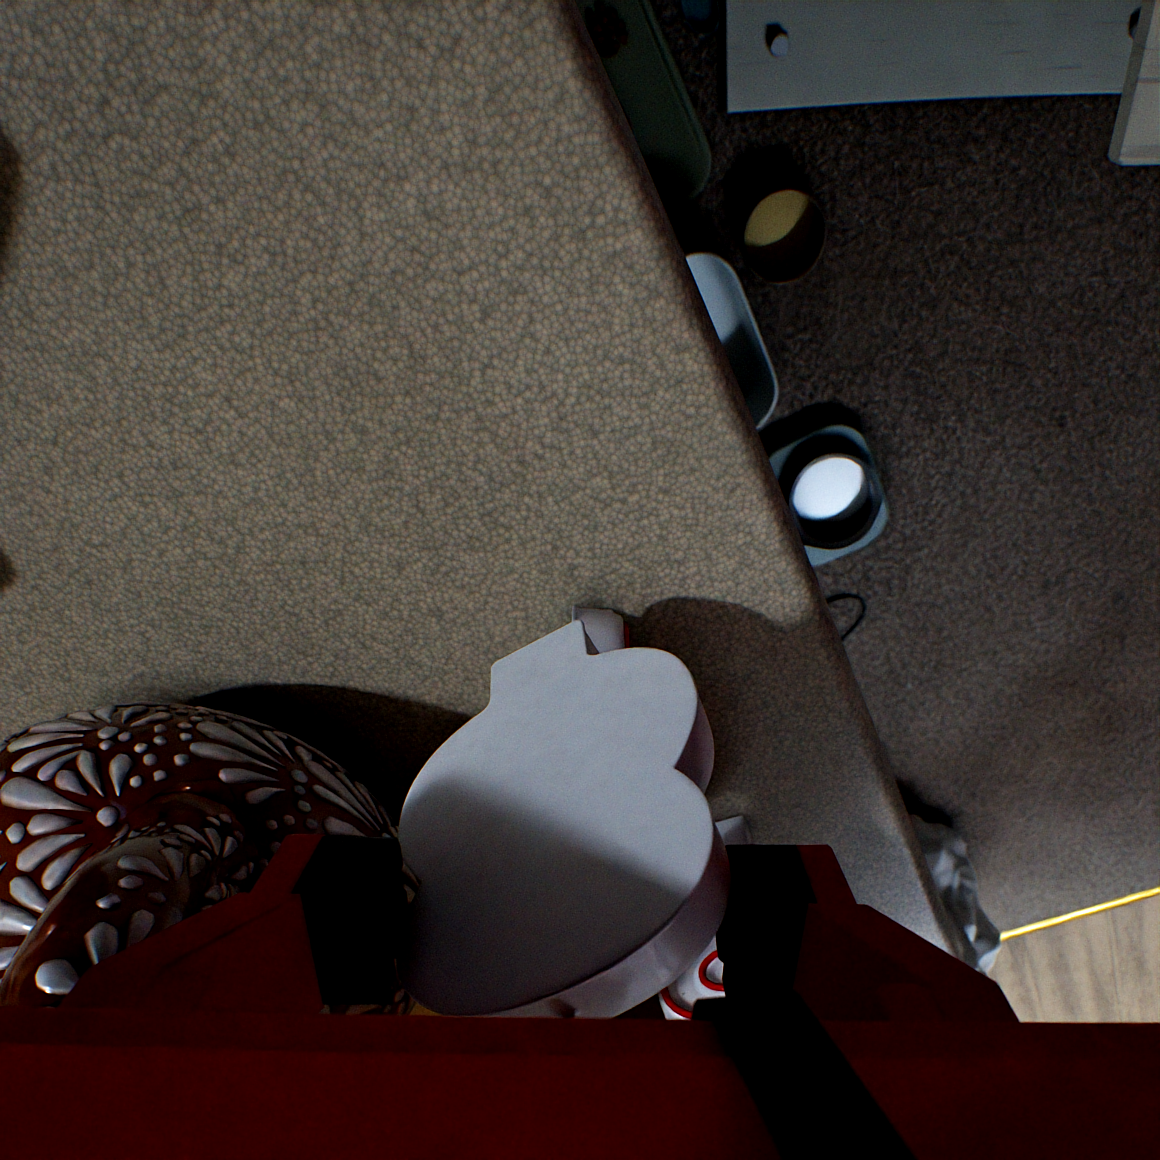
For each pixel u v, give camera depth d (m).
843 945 0.101
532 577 0.205
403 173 0.144
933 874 1.467
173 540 0.195
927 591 1.218
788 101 0.787
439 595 0.208
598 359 0.169
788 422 1.037
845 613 1.244
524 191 0.147
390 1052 0.068
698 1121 0.063
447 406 0.175
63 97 0.133
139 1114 0.061
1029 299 0.932
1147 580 1.206
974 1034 0.073
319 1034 0.070
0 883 0.173
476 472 0.186
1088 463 1.077
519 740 0.134
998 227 0.878
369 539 0.197
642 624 0.216
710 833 0.103
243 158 0.141
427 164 0.143
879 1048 0.071
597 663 0.137
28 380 0.167
